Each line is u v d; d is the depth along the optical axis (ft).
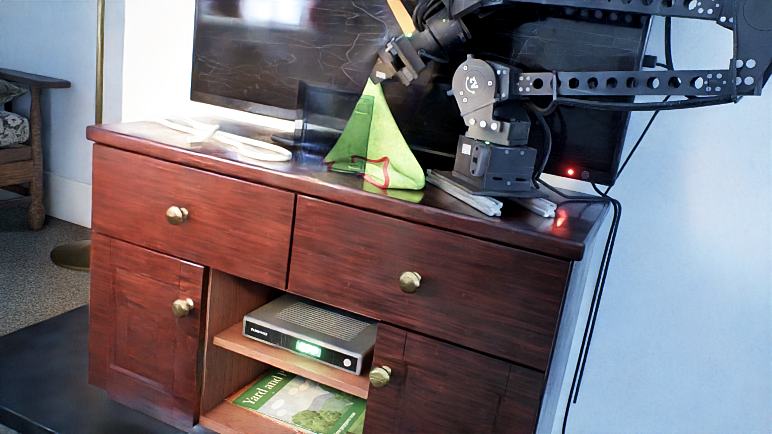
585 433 4.469
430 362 3.330
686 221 3.959
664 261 4.053
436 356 3.310
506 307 3.110
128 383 4.243
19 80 7.453
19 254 7.124
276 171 3.470
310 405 4.323
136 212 3.932
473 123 3.322
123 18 7.435
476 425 3.309
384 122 3.558
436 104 4.005
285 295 4.418
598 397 4.385
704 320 4.026
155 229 3.897
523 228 3.006
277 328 3.951
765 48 2.553
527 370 3.128
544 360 3.085
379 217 3.288
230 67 4.548
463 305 3.196
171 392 4.113
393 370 3.426
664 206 3.992
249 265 3.670
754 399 3.998
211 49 4.582
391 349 3.406
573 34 3.615
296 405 4.300
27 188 7.966
